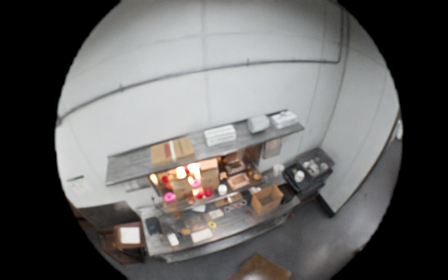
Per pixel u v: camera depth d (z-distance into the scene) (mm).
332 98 1963
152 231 1536
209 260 2082
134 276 1609
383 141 1382
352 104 1777
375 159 1545
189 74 1150
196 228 1720
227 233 1680
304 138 2221
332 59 1552
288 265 1937
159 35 892
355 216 2372
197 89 1246
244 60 1239
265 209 1780
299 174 2144
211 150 1333
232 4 919
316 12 1119
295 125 1572
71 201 1267
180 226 1727
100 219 1660
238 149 1358
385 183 2764
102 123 1060
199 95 1283
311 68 1527
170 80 1120
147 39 874
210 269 1961
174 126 1359
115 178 1091
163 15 813
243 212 1881
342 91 1880
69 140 953
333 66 1623
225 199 2004
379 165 3254
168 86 1141
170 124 1333
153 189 1699
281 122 1502
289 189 1935
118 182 1081
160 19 823
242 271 1620
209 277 1849
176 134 1412
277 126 1531
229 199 2003
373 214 2253
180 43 986
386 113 1262
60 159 959
